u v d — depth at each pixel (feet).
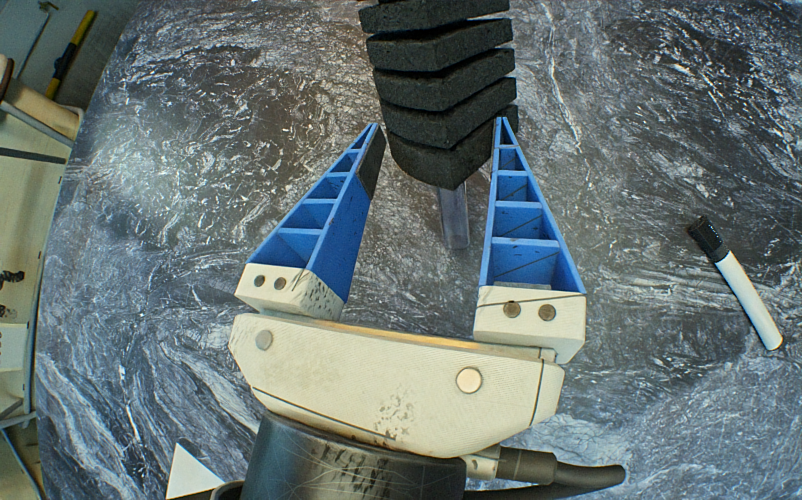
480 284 0.292
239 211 1.073
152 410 1.095
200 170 1.149
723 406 0.625
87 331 1.264
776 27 0.629
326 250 0.381
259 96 1.120
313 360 0.277
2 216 1.709
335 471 0.206
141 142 1.289
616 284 0.761
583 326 0.250
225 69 1.196
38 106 1.757
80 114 2.203
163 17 1.436
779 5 0.616
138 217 1.224
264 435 0.246
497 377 0.232
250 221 1.056
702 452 0.623
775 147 0.638
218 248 1.079
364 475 0.205
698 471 0.616
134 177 1.268
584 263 0.790
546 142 0.849
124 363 1.163
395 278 0.912
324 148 1.017
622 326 0.744
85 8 4.584
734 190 0.681
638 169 0.773
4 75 1.332
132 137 1.318
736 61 0.691
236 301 1.035
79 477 1.231
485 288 0.290
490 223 0.326
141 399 1.117
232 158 1.112
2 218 1.713
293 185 1.029
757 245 0.645
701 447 0.627
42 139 1.869
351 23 1.063
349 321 0.930
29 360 2.120
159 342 1.113
